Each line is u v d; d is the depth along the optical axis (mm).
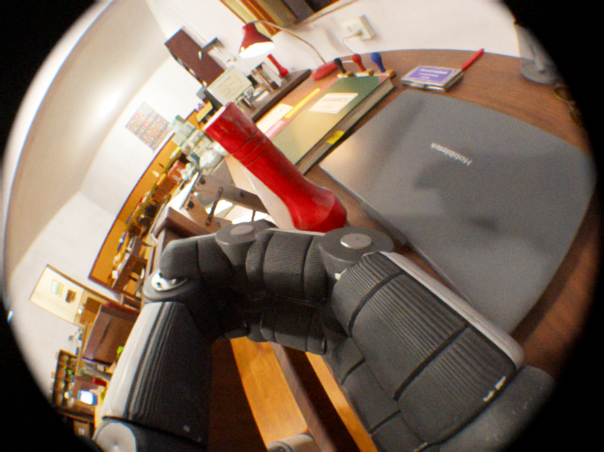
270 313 84
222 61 2259
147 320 52
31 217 2084
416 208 208
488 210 156
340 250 61
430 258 175
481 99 234
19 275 1876
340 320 55
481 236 151
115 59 1986
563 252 90
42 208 2489
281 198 212
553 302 94
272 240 72
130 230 4966
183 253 72
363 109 387
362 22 471
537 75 163
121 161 5229
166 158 5804
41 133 1363
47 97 906
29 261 2262
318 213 220
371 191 258
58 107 1433
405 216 212
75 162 3287
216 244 75
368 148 301
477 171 179
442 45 365
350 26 518
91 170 4817
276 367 1035
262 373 1059
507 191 148
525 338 100
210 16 1152
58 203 3393
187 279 71
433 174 213
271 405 914
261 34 474
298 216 225
